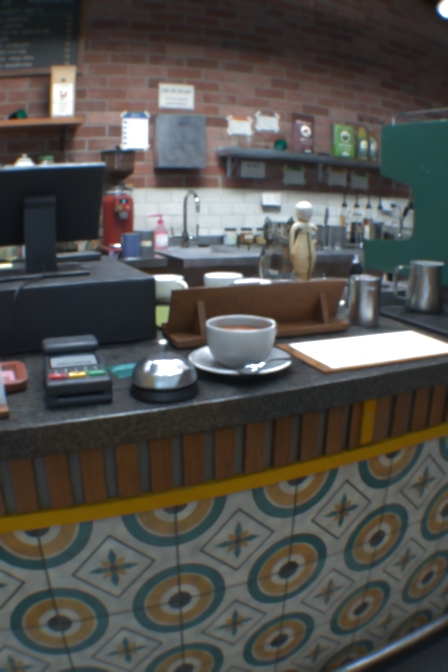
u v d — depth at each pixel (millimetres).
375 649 1073
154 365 635
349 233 3137
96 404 623
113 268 1005
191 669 842
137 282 873
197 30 2702
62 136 2586
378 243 1402
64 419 577
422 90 3432
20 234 951
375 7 3095
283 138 3103
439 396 885
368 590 976
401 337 916
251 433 739
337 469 835
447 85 3513
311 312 984
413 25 3255
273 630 894
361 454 836
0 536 634
